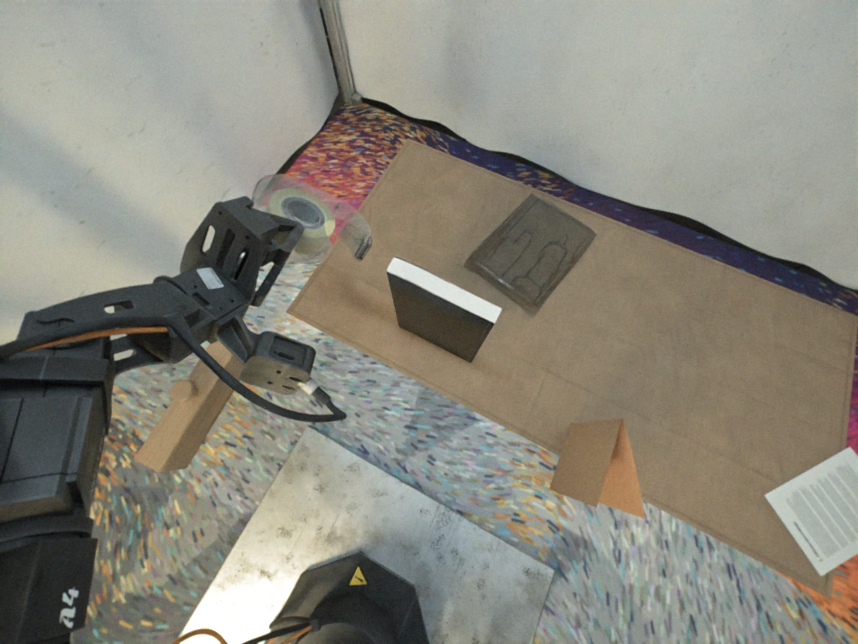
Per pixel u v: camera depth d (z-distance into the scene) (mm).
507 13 508
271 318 608
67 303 193
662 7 431
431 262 643
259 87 592
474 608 452
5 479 129
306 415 240
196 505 507
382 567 461
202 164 548
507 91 611
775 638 450
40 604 130
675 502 504
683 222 781
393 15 603
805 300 612
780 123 485
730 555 482
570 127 621
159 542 491
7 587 129
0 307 405
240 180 633
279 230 331
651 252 648
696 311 606
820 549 482
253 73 570
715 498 505
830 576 472
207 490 514
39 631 127
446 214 680
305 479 507
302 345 276
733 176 574
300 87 658
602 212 680
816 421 542
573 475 454
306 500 497
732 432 537
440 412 551
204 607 455
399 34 623
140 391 565
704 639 450
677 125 531
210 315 248
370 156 733
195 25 465
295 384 279
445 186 703
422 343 589
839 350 581
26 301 429
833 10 372
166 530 496
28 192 380
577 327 597
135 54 412
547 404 553
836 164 486
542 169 833
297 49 617
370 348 587
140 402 559
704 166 574
